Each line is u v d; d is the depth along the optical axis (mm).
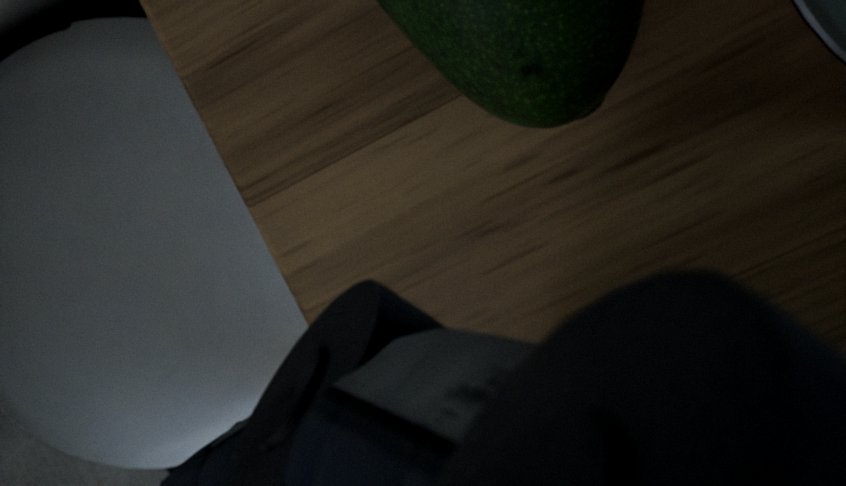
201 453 79
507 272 289
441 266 293
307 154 300
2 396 627
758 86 269
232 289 576
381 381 52
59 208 589
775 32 267
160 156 576
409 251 295
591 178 281
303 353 66
